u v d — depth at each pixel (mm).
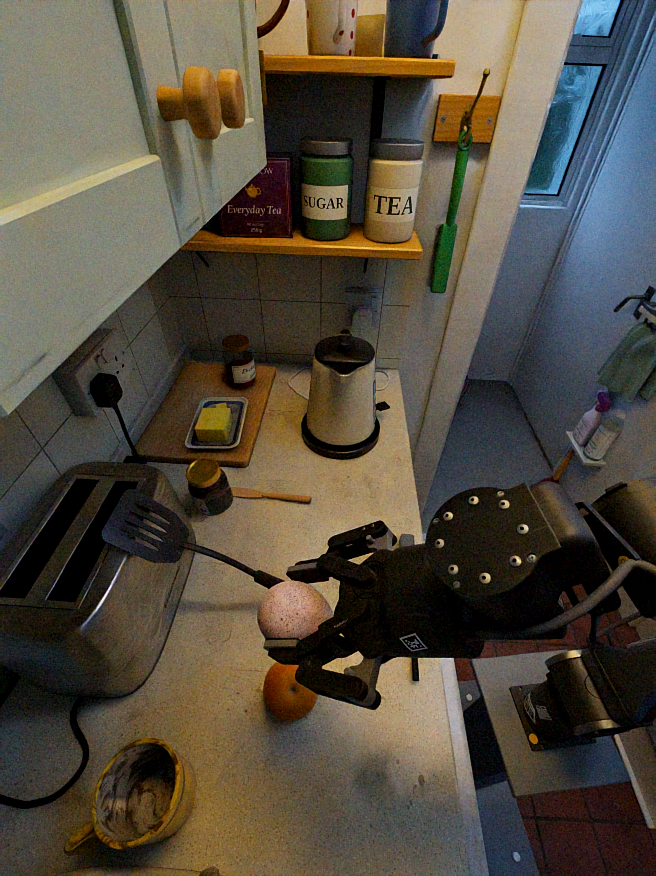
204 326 1035
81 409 637
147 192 220
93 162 182
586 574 187
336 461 825
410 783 449
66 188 160
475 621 223
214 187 327
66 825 416
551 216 1946
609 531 198
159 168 232
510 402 2462
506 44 646
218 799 435
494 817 1057
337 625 280
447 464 2054
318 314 995
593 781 499
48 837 409
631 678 421
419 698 512
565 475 1920
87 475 535
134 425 822
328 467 812
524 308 2285
